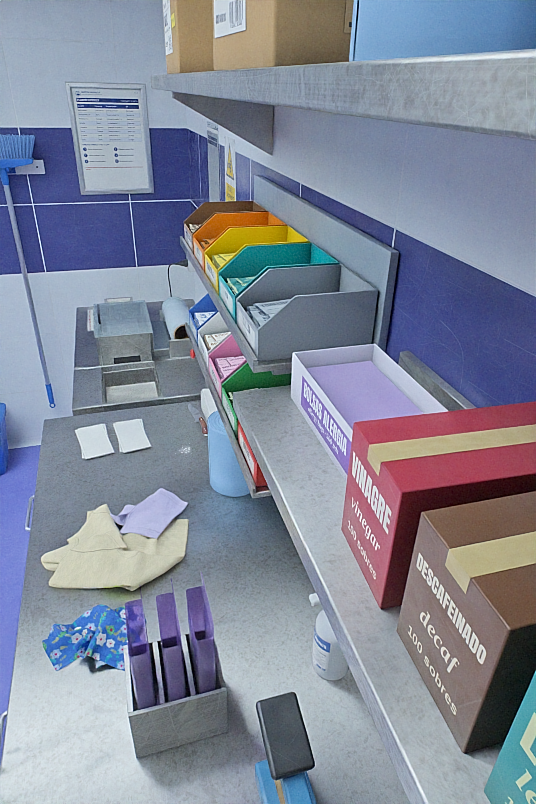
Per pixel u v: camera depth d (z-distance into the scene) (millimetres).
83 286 2824
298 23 537
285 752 712
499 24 317
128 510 1353
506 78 199
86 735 906
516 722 304
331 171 1048
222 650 1048
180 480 1492
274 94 448
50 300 2812
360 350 773
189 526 1338
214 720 886
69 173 2553
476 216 656
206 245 1336
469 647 341
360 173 933
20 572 2344
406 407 667
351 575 497
